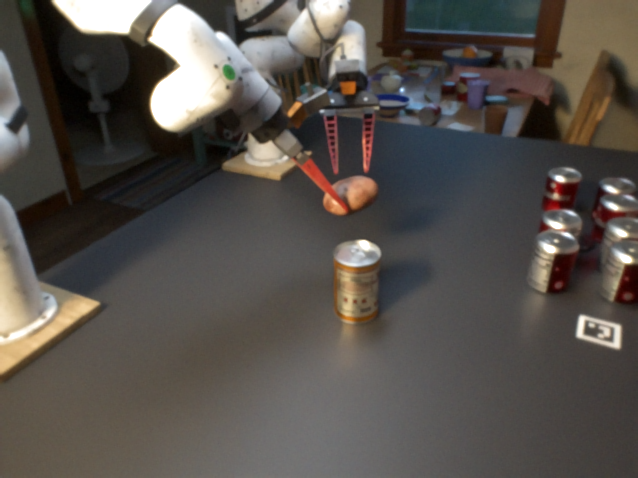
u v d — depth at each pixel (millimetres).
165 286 899
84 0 575
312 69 3173
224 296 870
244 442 611
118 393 682
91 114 4862
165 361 734
